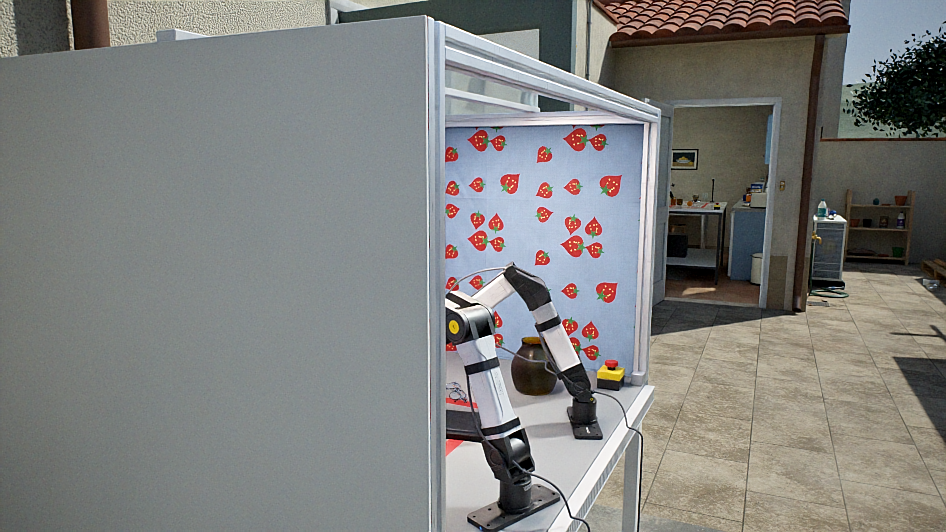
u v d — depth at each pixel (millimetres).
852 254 10127
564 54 2166
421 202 742
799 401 4159
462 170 2275
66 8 1636
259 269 858
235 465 928
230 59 829
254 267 861
